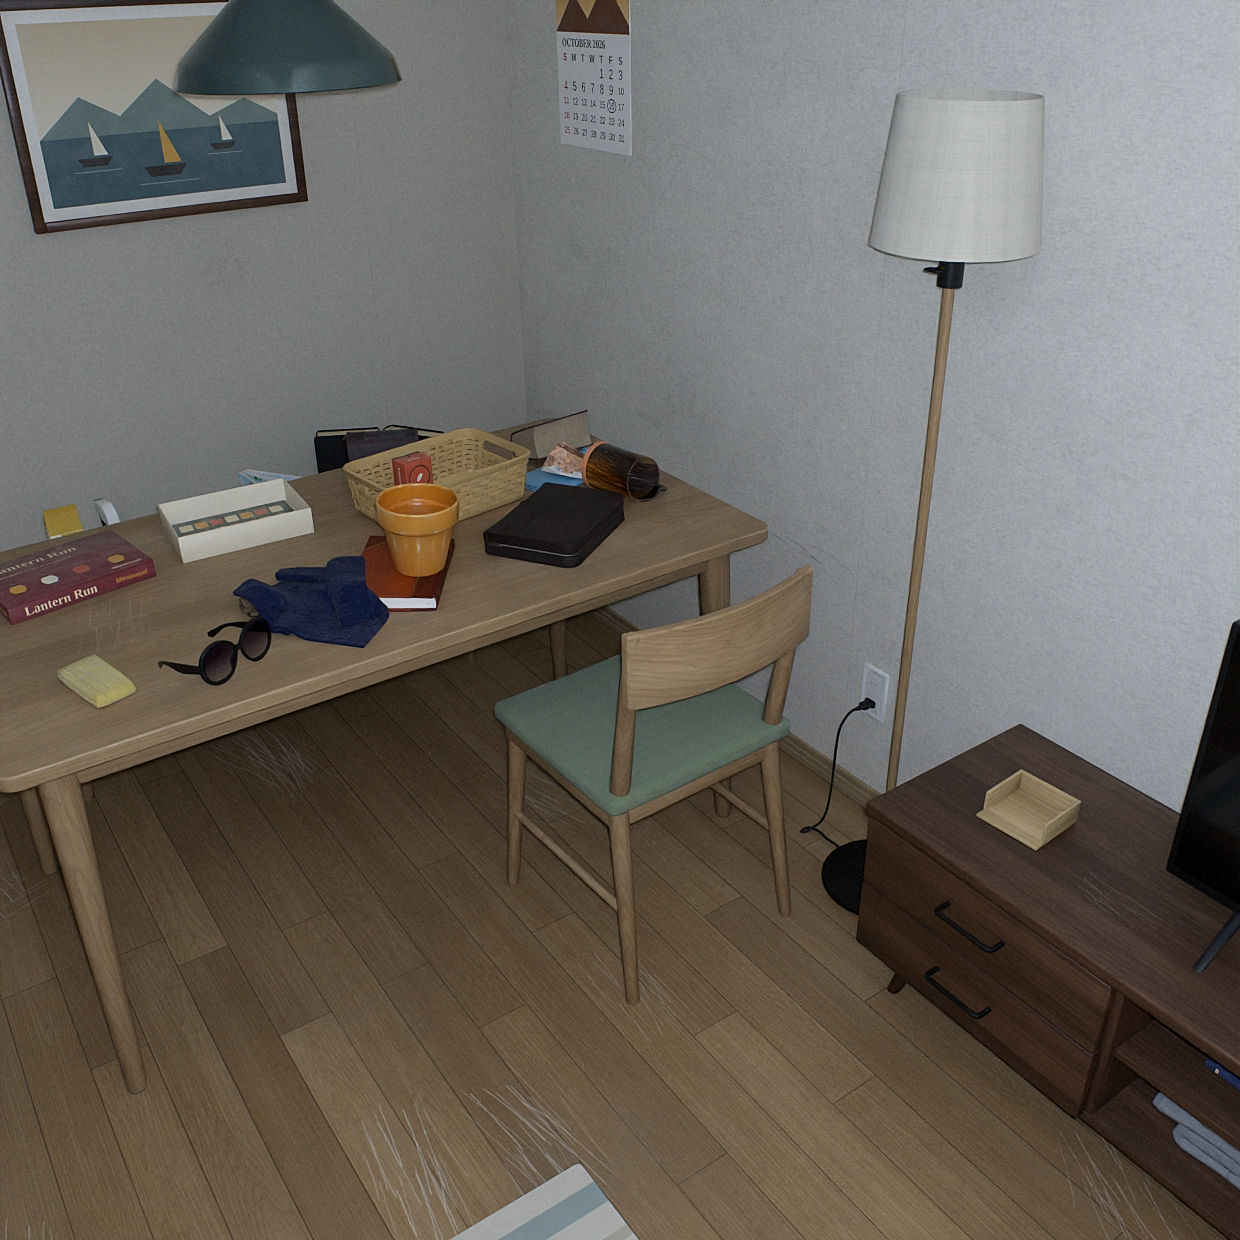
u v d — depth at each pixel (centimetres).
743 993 217.1
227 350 286.4
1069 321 185.5
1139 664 193.3
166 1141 190.3
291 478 283.6
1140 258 172.4
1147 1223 174.8
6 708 174.9
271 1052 206.3
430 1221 177.7
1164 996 158.8
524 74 293.1
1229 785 160.1
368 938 230.8
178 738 179.8
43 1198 181.1
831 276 226.0
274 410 299.4
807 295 233.0
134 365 275.1
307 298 292.8
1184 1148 170.7
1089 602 198.1
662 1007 214.4
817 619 259.9
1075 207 178.7
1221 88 155.2
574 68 274.5
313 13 171.7
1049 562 202.7
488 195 309.7
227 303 281.9
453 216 306.4
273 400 298.2
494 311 324.4
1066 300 184.9
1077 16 169.1
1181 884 178.1
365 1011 214.5
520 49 291.4
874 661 248.2
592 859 250.5
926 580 228.6
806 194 225.1
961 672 227.9
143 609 201.8
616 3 254.7
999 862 183.5
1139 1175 182.0
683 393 276.9
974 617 221.0
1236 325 163.3
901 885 196.2
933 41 191.0
